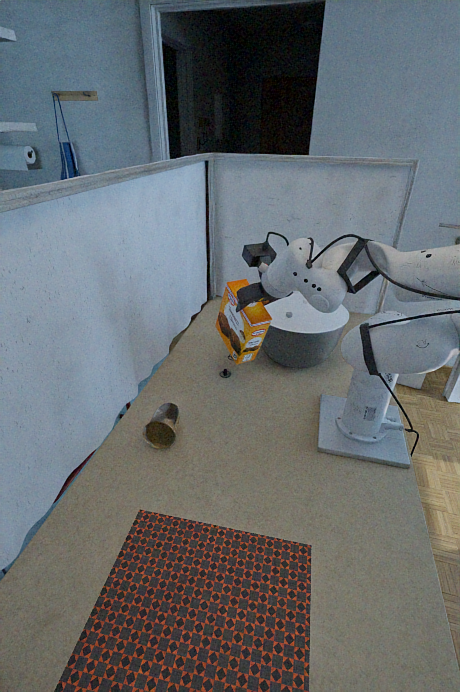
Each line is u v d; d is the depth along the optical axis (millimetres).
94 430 833
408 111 1714
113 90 2166
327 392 1046
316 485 773
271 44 4429
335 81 1789
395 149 1806
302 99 4629
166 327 1176
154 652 524
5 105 2382
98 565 628
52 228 621
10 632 544
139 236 937
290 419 947
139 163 2345
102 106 2228
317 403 1004
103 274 799
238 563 632
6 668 508
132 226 887
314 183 1303
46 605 575
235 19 3640
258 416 956
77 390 756
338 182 1287
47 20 2070
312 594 593
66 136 2380
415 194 1856
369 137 1832
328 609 575
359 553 651
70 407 748
